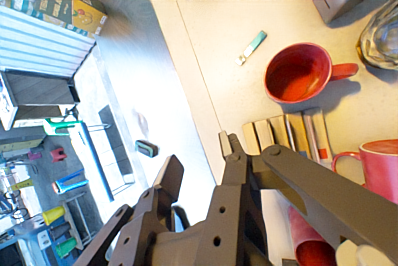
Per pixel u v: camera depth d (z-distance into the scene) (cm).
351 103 23.0
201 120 37.2
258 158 6.9
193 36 33.8
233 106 32.4
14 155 435.4
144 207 7.3
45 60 194.4
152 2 37.4
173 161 11.5
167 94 41.0
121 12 43.4
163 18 36.7
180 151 42.8
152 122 46.2
